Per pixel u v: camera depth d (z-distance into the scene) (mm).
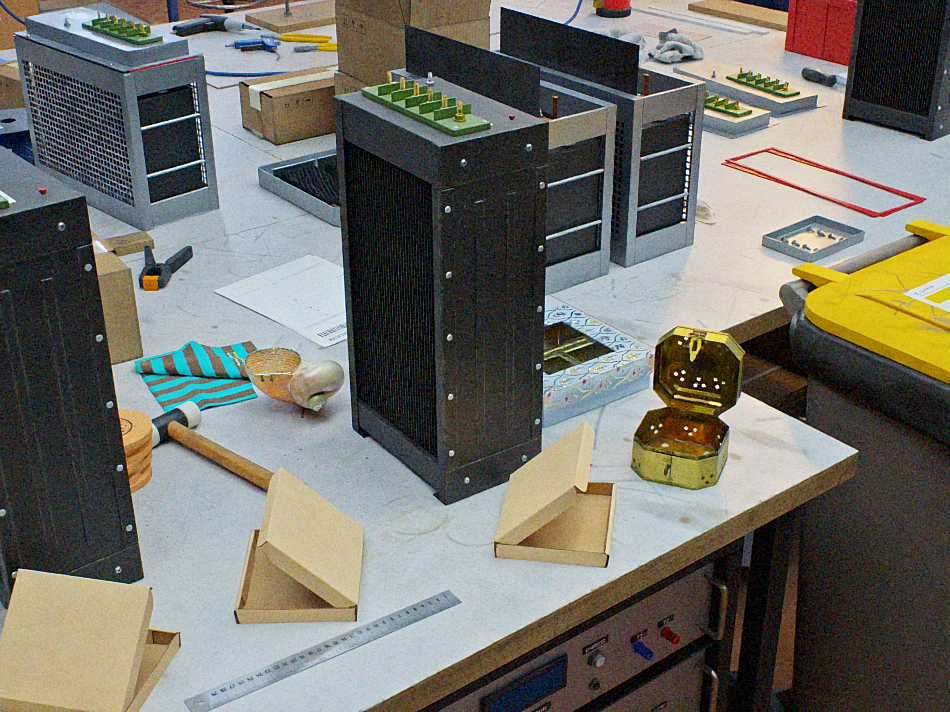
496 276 1522
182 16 7629
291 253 2332
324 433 1778
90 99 2493
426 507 1618
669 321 2079
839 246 2321
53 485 1371
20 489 1347
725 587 1752
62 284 1294
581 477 1487
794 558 2930
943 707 1943
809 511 2033
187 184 2469
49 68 2473
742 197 2569
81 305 1317
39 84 2593
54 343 1311
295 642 1394
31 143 2762
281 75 2968
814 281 1954
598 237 2298
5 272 1251
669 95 2172
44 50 2463
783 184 2631
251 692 1325
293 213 2505
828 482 1711
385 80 2683
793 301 1966
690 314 2102
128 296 1924
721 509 1611
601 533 1565
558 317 1965
